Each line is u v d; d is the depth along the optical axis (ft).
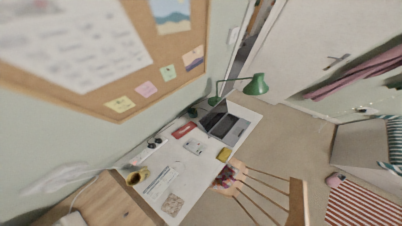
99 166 1.811
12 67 0.562
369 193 3.532
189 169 1.952
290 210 1.470
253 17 11.324
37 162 1.024
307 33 2.961
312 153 4.323
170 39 1.086
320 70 3.458
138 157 1.968
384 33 2.307
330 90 3.870
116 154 1.927
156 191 1.749
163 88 1.541
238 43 2.204
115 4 0.661
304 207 1.334
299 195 1.452
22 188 1.096
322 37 2.862
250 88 1.649
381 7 2.104
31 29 0.525
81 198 1.690
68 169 1.248
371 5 2.145
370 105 3.840
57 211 1.597
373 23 2.287
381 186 3.463
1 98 0.620
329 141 4.640
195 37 1.301
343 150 4.055
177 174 1.898
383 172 2.928
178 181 1.838
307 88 4.553
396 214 3.226
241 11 1.613
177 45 1.197
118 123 1.367
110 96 1.057
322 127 5.062
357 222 3.115
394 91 3.228
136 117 1.601
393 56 2.484
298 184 1.535
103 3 0.626
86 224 1.493
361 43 2.581
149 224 1.522
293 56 3.569
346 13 2.374
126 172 1.915
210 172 1.925
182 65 1.486
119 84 1.037
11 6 0.458
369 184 3.698
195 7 1.038
